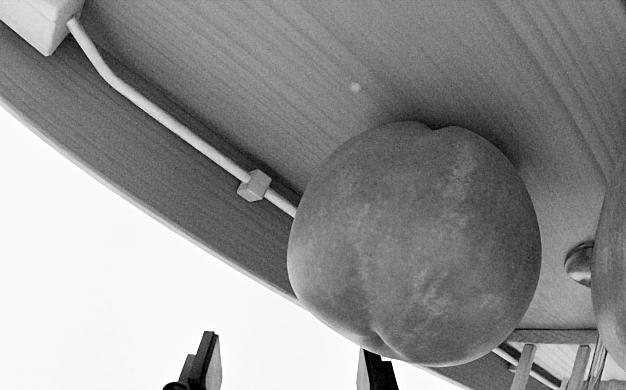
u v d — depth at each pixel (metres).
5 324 0.217
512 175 0.123
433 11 0.109
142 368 0.274
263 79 0.166
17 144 0.239
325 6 0.123
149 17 0.155
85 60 0.184
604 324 0.085
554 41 0.099
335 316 0.123
